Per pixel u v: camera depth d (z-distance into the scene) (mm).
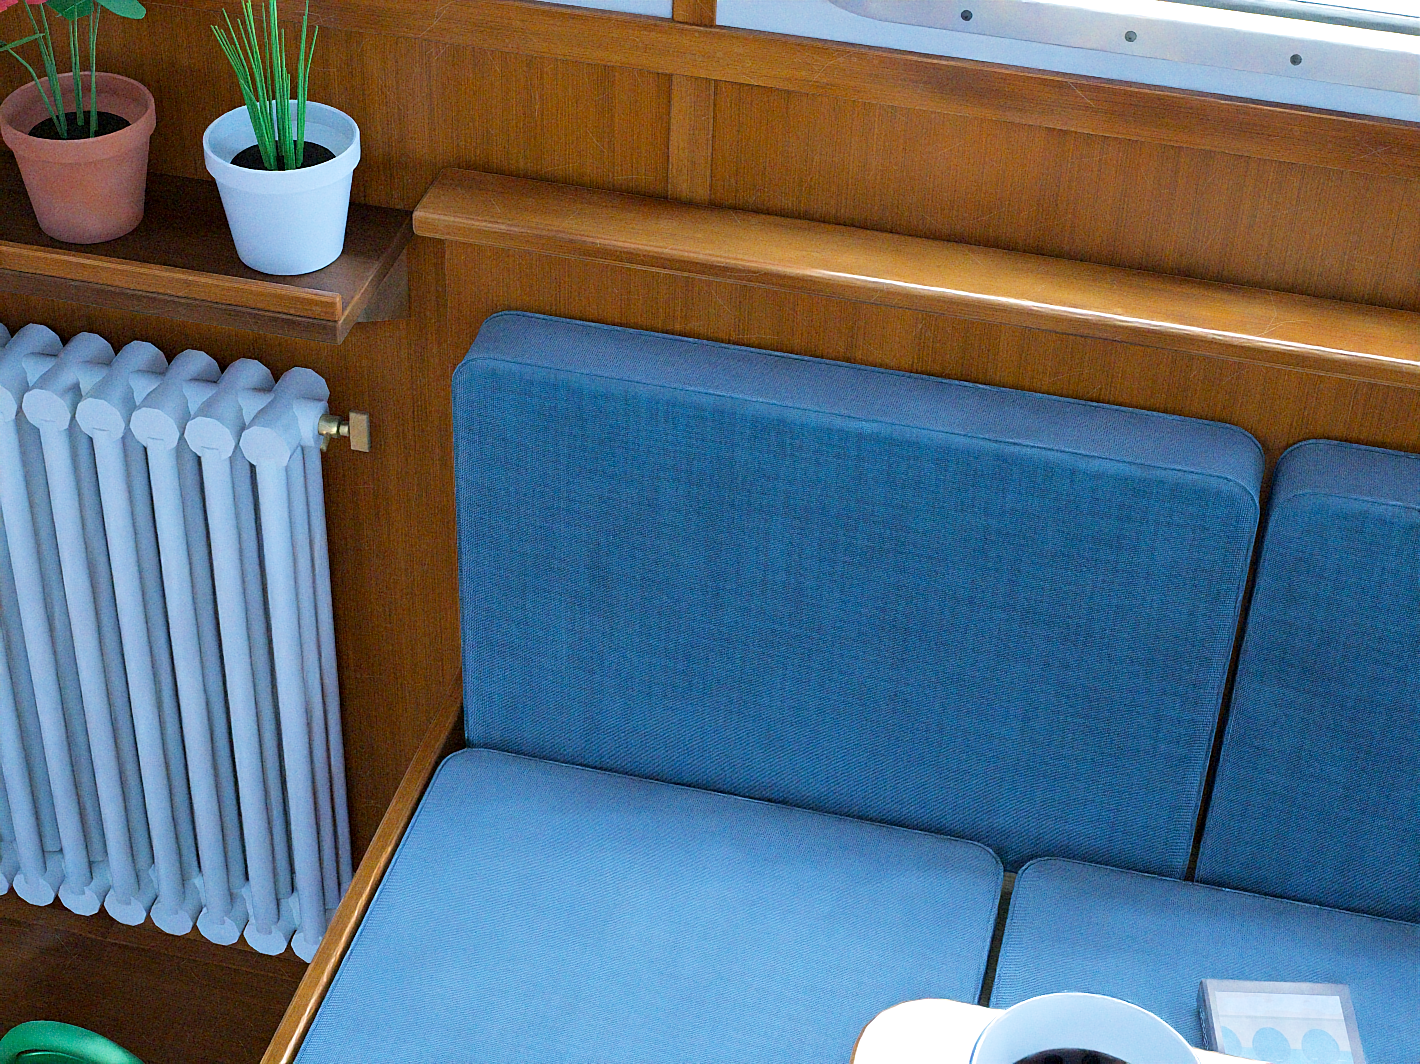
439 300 1968
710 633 1941
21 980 2435
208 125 1923
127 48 1899
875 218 1831
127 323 2057
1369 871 1927
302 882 2208
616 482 1880
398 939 1873
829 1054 1789
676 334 1893
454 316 1933
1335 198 1733
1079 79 1717
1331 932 1907
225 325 1798
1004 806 1978
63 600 2134
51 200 1820
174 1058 2363
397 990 1830
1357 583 1777
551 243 1805
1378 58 1661
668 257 1789
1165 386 1817
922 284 1758
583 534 1918
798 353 1877
